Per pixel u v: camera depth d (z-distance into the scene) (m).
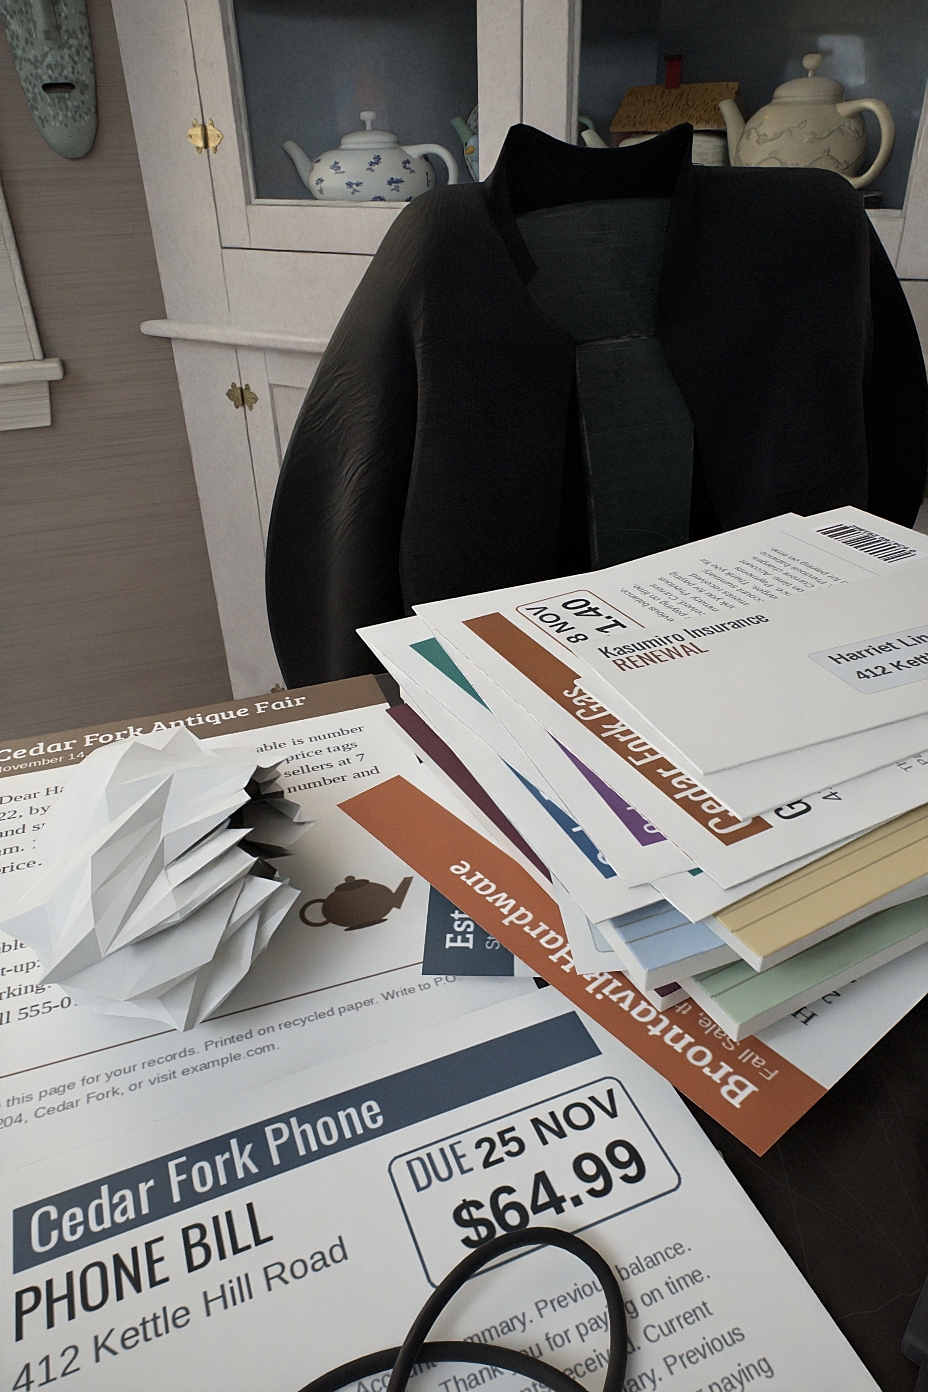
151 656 1.692
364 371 0.758
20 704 1.664
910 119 1.027
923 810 0.337
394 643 0.449
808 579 0.488
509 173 0.741
